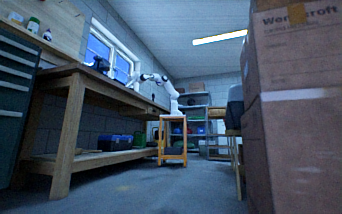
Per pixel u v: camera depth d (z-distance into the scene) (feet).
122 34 8.144
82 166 3.515
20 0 3.936
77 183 3.978
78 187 3.665
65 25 5.058
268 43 1.593
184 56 11.889
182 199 3.044
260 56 1.591
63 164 3.047
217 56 11.814
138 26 8.761
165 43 10.294
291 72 1.461
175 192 3.431
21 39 2.682
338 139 1.059
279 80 1.479
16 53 2.600
